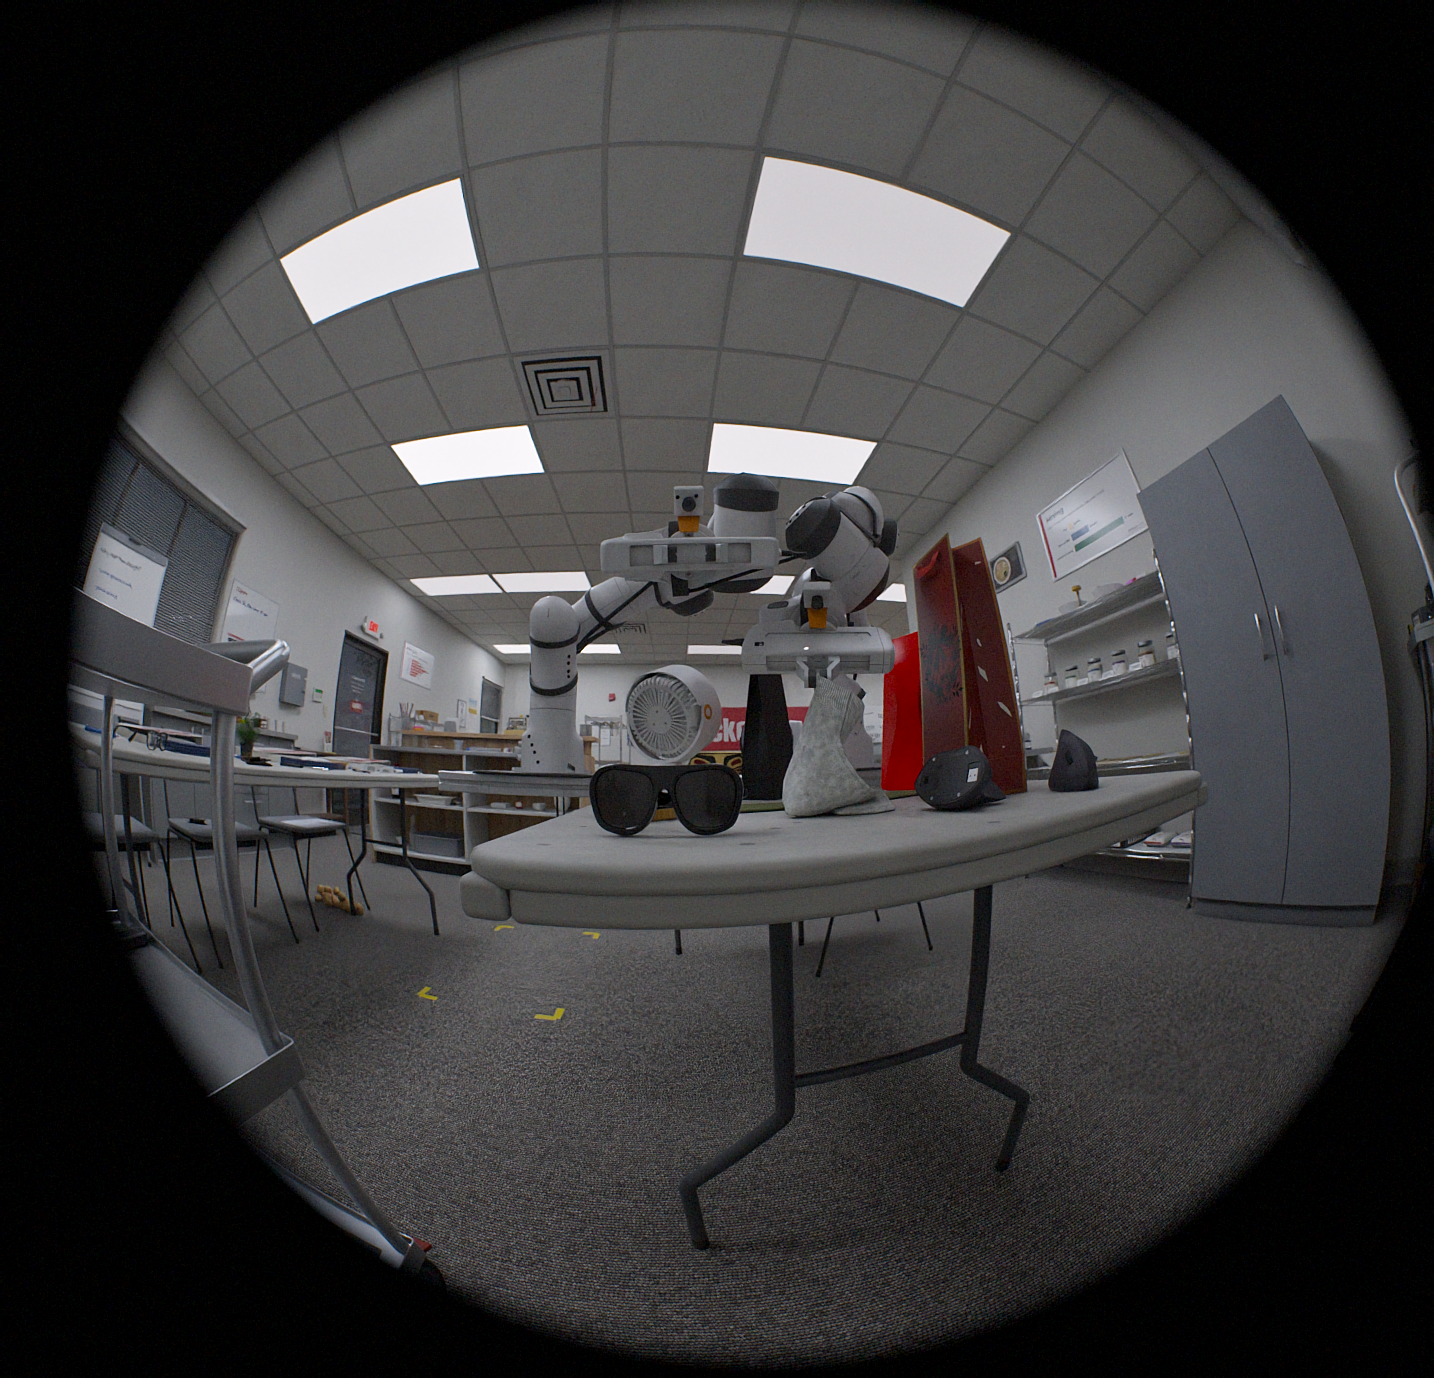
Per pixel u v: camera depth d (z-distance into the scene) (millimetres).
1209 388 1115
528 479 3058
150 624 754
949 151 801
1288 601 766
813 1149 538
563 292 1540
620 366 2124
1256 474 805
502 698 8462
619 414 2528
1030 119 492
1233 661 1032
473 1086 593
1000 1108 550
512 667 8702
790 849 287
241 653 240
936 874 274
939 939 1626
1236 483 909
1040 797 431
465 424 2308
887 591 5740
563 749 912
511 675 8665
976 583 589
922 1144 504
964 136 701
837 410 2600
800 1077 389
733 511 626
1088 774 414
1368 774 399
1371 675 417
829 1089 746
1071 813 303
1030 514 2726
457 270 1195
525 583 4946
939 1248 223
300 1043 411
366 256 845
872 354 2106
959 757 427
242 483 1607
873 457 3077
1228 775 1026
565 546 4206
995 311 1659
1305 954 412
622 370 2158
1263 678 894
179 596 1130
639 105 623
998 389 2248
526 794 803
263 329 801
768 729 814
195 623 1327
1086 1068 572
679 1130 597
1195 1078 339
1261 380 787
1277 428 643
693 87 570
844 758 477
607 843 309
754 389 2411
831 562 662
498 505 3328
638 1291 155
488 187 819
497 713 8254
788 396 2478
